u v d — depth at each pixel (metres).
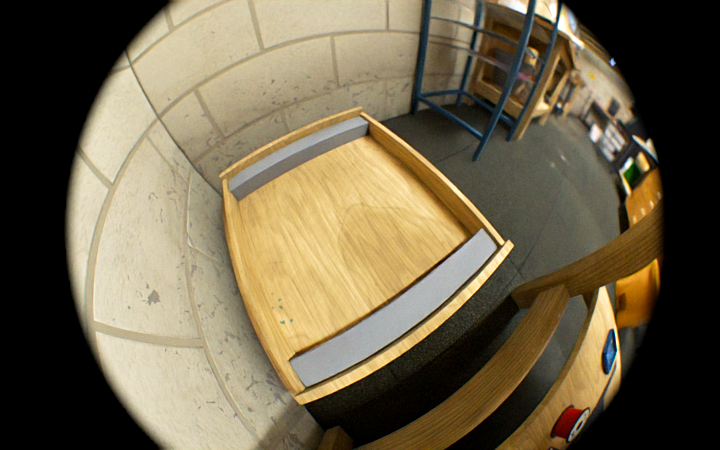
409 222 0.403
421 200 0.429
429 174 0.414
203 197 0.449
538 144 0.815
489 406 0.156
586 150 0.995
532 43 0.492
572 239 0.495
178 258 0.241
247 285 0.287
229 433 0.092
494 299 0.432
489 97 0.785
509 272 0.464
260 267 0.361
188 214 0.334
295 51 0.357
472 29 0.410
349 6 0.276
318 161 0.497
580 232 0.508
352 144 0.527
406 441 0.162
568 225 0.529
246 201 0.444
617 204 0.616
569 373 0.089
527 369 0.174
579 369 0.083
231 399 0.158
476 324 0.405
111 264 0.066
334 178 0.465
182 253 0.261
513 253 0.491
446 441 0.134
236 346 0.278
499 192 0.605
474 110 0.924
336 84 0.538
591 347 0.092
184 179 0.354
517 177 0.648
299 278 0.352
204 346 0.193
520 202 0.584
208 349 0.198
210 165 0.481
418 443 0.145
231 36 0.202
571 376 0.084
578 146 0.978
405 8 0.323
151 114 0.182
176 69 0.163
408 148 0.432
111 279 0.060
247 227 0.407
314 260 0.369
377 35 0.414
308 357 0.241
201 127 0.361
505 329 0.386
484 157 0.696
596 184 0.703
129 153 0.121
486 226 0.330
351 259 0.369
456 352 0.376
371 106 0.705
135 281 0.108
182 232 0.286
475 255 0.312
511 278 0.455
